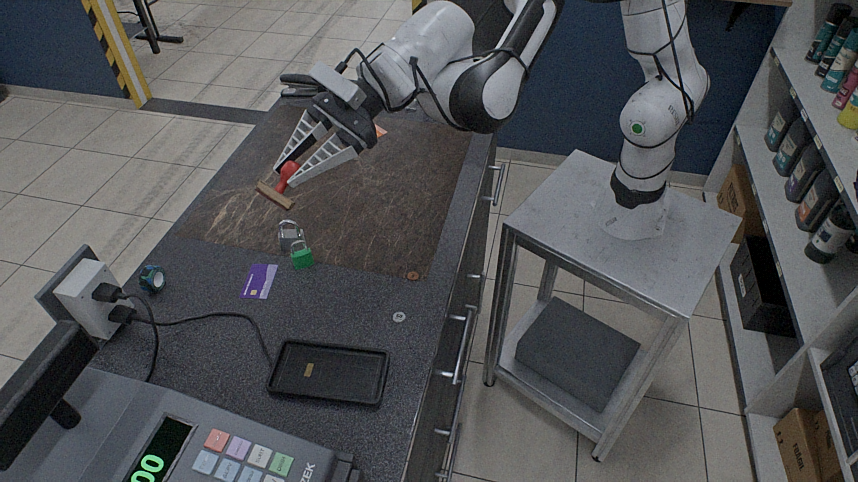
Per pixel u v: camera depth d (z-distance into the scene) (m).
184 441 0.595
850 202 1.298
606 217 1.241
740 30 2.055
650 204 1.173
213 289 0.993
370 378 0.844
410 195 1.179
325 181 1.218
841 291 1.530
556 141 2.629
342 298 0.975
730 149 2.245
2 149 2.913
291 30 3.962
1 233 2.423
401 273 1.015
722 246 1.213
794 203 1.810
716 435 1.700
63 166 2.788
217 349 0.899
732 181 2.232
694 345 1.946
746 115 2.122
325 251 1.059
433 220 1.120
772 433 1.601
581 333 1.698
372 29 3.951
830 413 1.242
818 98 1.651
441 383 1.110
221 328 0.930
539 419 1.752
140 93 3.186
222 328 0.930
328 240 1.081
